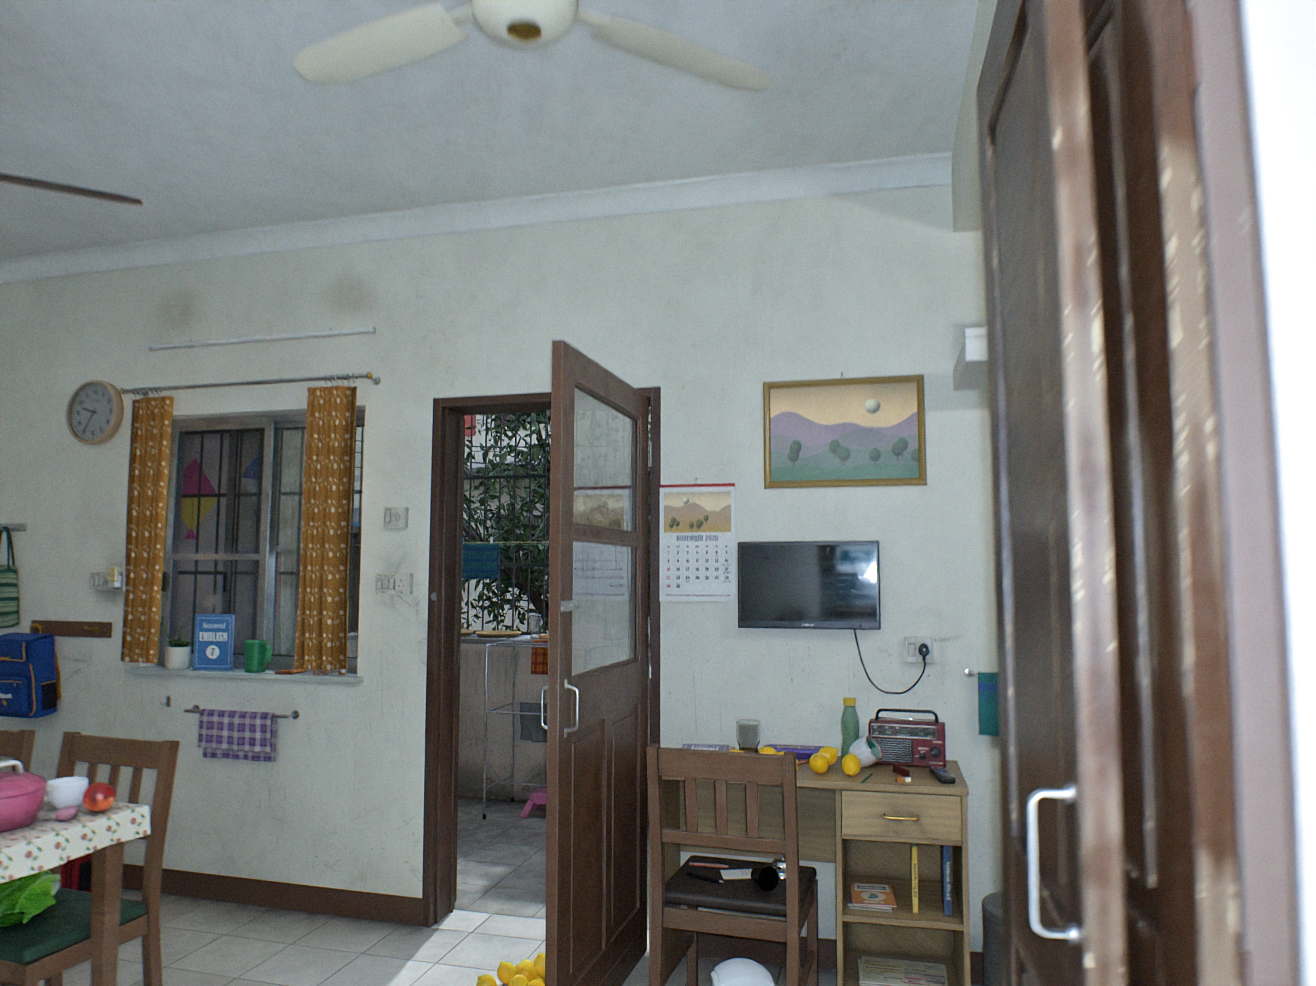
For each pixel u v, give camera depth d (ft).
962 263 10.476
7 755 8.959
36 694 12.675
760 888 8.676
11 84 8.804
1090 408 2.463
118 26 7.894
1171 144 2.485
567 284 11.687
